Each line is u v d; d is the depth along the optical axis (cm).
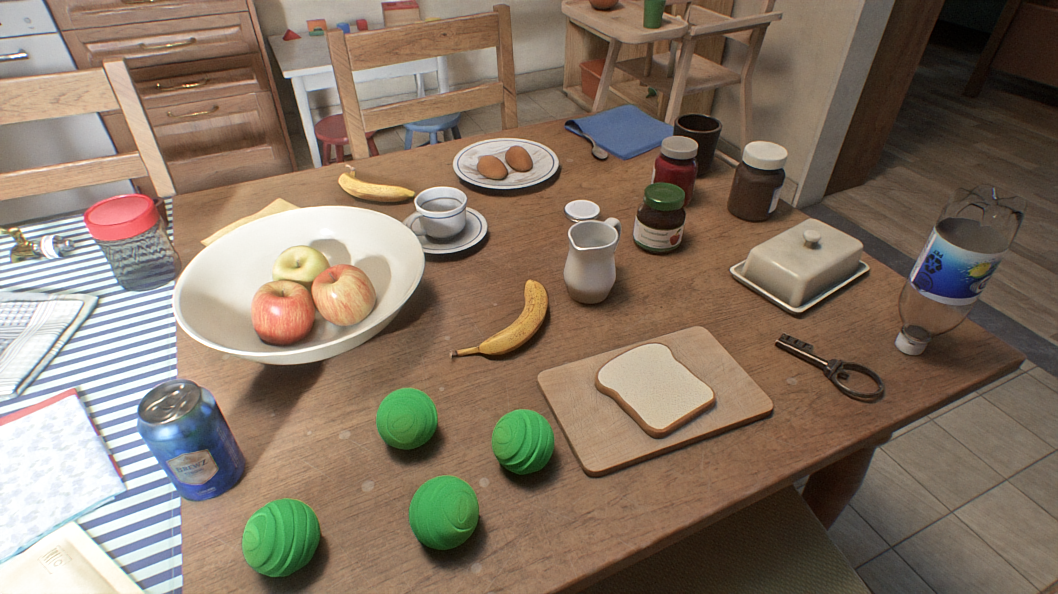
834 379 70.9
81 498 59.0
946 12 391.1
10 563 54.5
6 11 183.6
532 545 56.1
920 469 149.7
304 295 72.6
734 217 100.3
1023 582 128.2
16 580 52.6
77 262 90.5
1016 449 154.4
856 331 78.7
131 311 81.8
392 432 60.7
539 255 92.0
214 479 57.9
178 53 210.4
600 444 63.5
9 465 61.9
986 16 371.3
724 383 70.1
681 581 83.0
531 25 322.4
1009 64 316.4
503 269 89.2
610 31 177.0
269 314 70.3
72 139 210.6
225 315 75.3
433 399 69.8
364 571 54.2
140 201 82.3
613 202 104.1
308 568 54.5
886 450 154.1
